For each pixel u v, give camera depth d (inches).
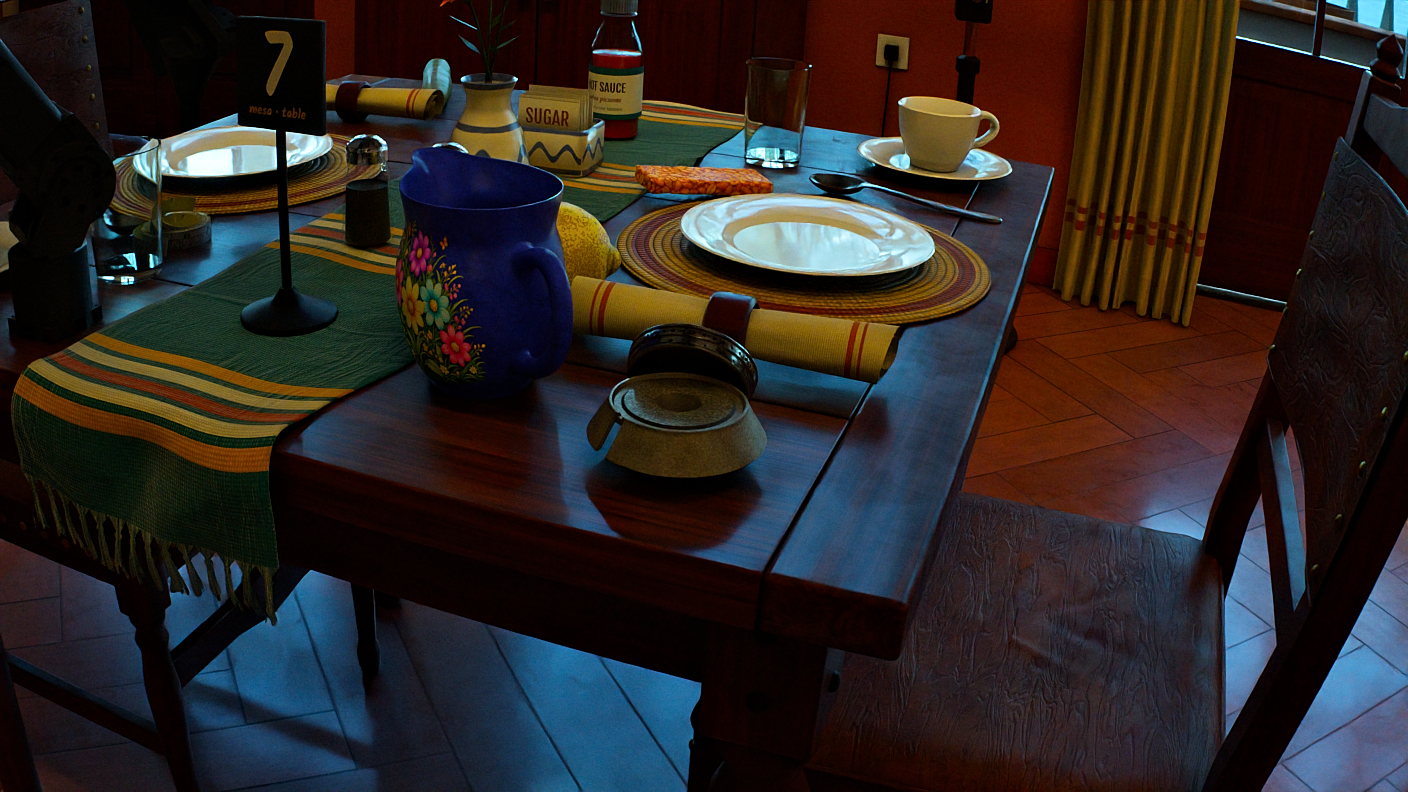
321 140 47.34
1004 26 120.20
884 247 39.45
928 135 48.32
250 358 30.61
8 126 28.27
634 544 24.07
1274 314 125.77
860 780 35.06
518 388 29.61
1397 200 32.15
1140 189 117.27
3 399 29.70
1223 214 127.73
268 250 37.86
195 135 48.02
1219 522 45.46
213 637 50.81
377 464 26.23
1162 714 36.90
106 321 32.40
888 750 35.46
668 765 60.81
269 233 39.53
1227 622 73.11
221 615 51.47
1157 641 40.65
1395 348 28.60
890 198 46.40
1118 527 47.49
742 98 112.17
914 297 36.49
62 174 29.38
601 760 60.87
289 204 42.05
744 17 109.25
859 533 24.76
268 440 26.46
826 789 35.76
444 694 64.75
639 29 113.04
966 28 104.06
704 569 23.70
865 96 128.04
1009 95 122.69
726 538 24.39
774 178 47.87
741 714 26.81
